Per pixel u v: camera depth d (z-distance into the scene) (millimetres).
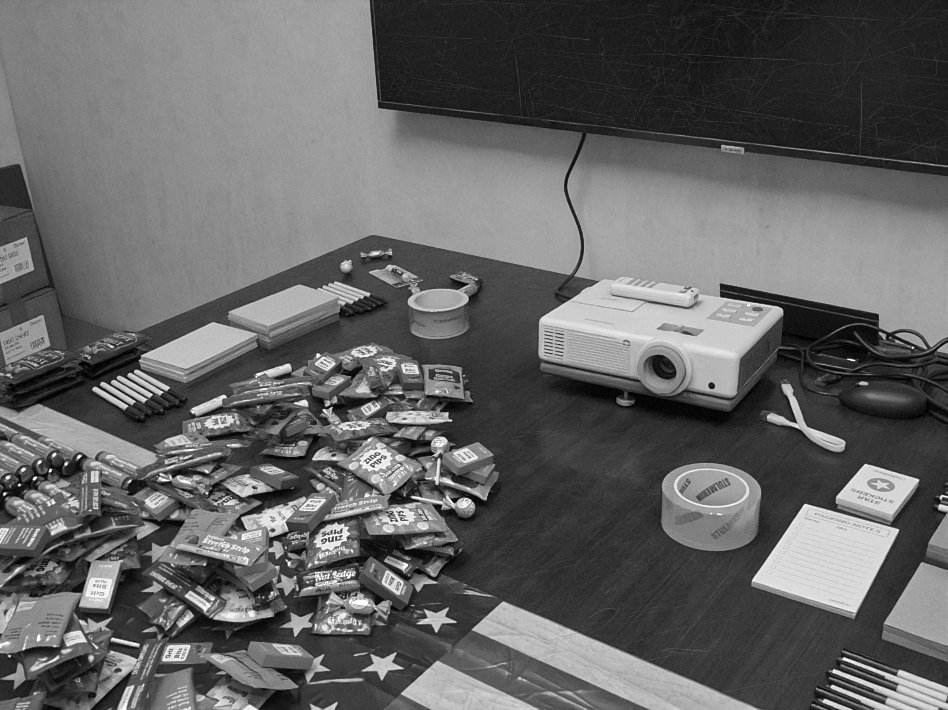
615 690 969
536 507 1252
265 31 2253
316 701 973
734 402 1382
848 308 1599
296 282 1977
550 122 1812
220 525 1092
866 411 1419
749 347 1388
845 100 1504
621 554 1160
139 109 2608
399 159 2156
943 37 1398
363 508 1134
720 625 1046
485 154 2021
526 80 1812
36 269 2739
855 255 1658
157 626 1080
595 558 1156
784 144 1581
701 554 1154
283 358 1669
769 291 1769
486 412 1475
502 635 1045
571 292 1872
